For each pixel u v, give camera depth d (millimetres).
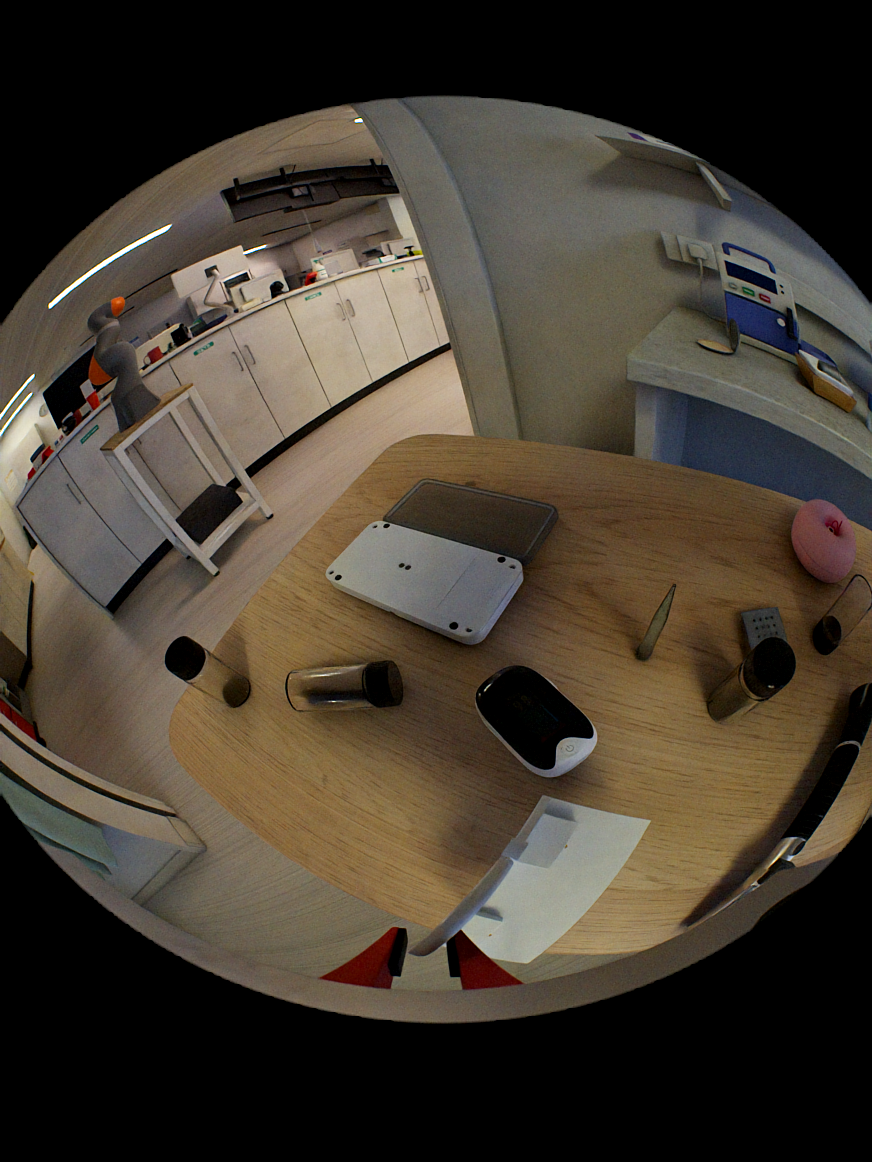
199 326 2868
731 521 239
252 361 1809
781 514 229
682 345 385
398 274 2203
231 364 1716
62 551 1264
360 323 2228
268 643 256
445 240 739
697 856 101
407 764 184
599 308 742
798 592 184
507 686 175
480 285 839
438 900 122
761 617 174
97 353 833
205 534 1598
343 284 1948
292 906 607
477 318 948
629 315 708
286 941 458
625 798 144
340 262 2468
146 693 1255
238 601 1500
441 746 188
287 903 615
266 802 175
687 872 96
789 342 316
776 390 283
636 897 95
